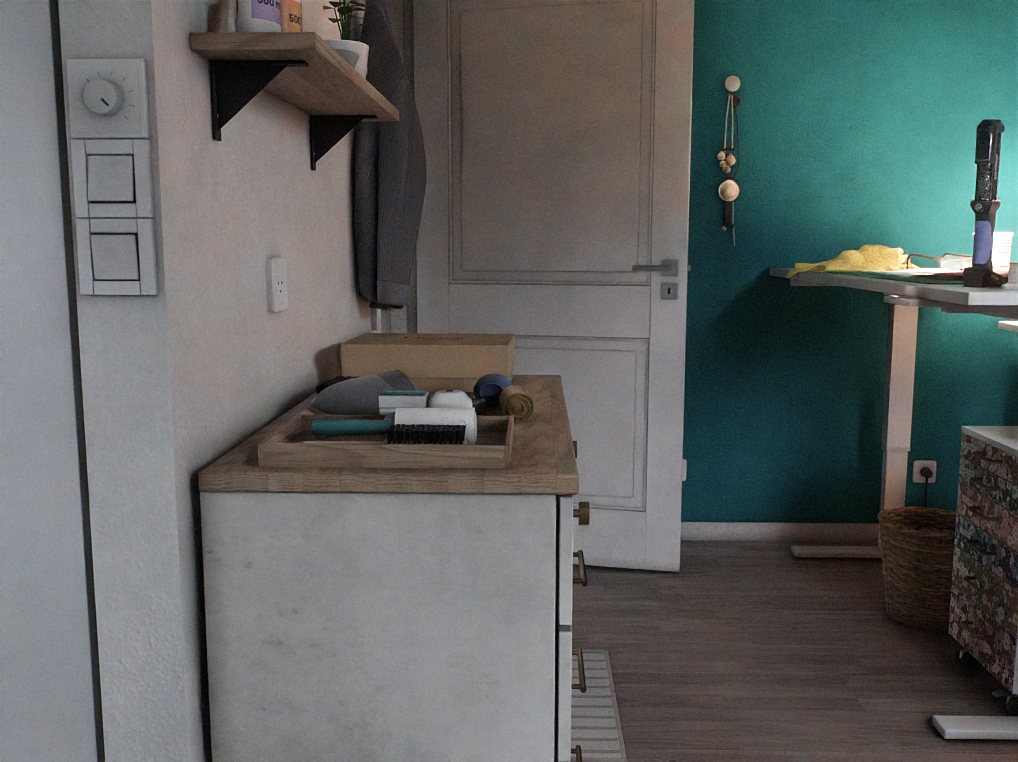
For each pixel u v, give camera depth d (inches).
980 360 139.80
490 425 53.00
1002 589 91.19
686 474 142.95
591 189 125.32
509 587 45.39
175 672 44.83
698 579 127.63
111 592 44.36
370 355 68.32
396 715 46.43
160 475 43.53
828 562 134.40
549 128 125.48
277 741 46.78
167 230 42.56
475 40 126.11
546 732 46.36
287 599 45.76
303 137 67.23
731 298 139.49
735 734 87.60
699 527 143.86
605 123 123.78
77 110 41.01
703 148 136.66
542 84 124.92
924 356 139.93
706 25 134.33
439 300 131.89
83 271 41.93
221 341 49.91
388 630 45.85
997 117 135.03
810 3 133.57
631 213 124.58
